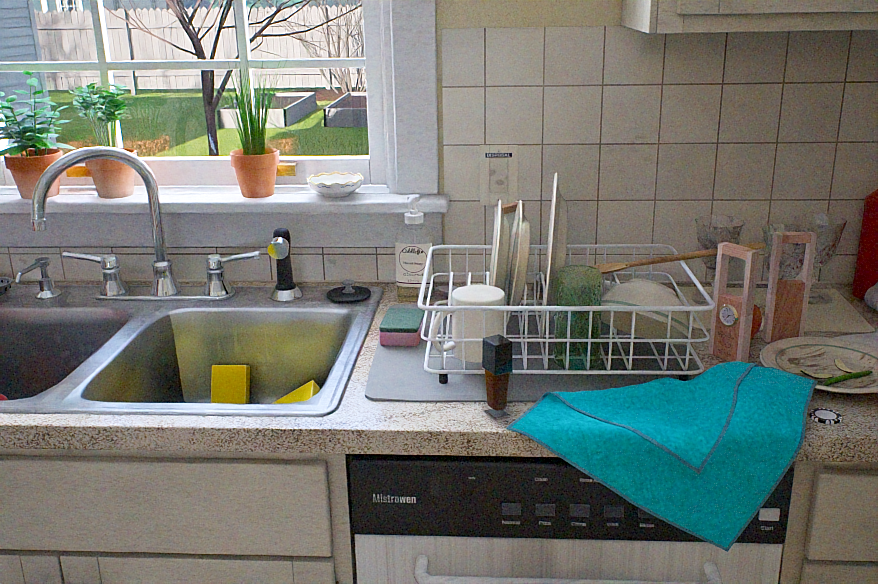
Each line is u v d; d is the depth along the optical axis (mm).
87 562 1279
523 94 1619
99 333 1641
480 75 1612
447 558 1231
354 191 1724
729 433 1133
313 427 1173
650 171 1651
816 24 1265
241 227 1730
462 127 1646
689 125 1618
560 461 1172
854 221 1658
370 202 1639
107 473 1228
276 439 1177
